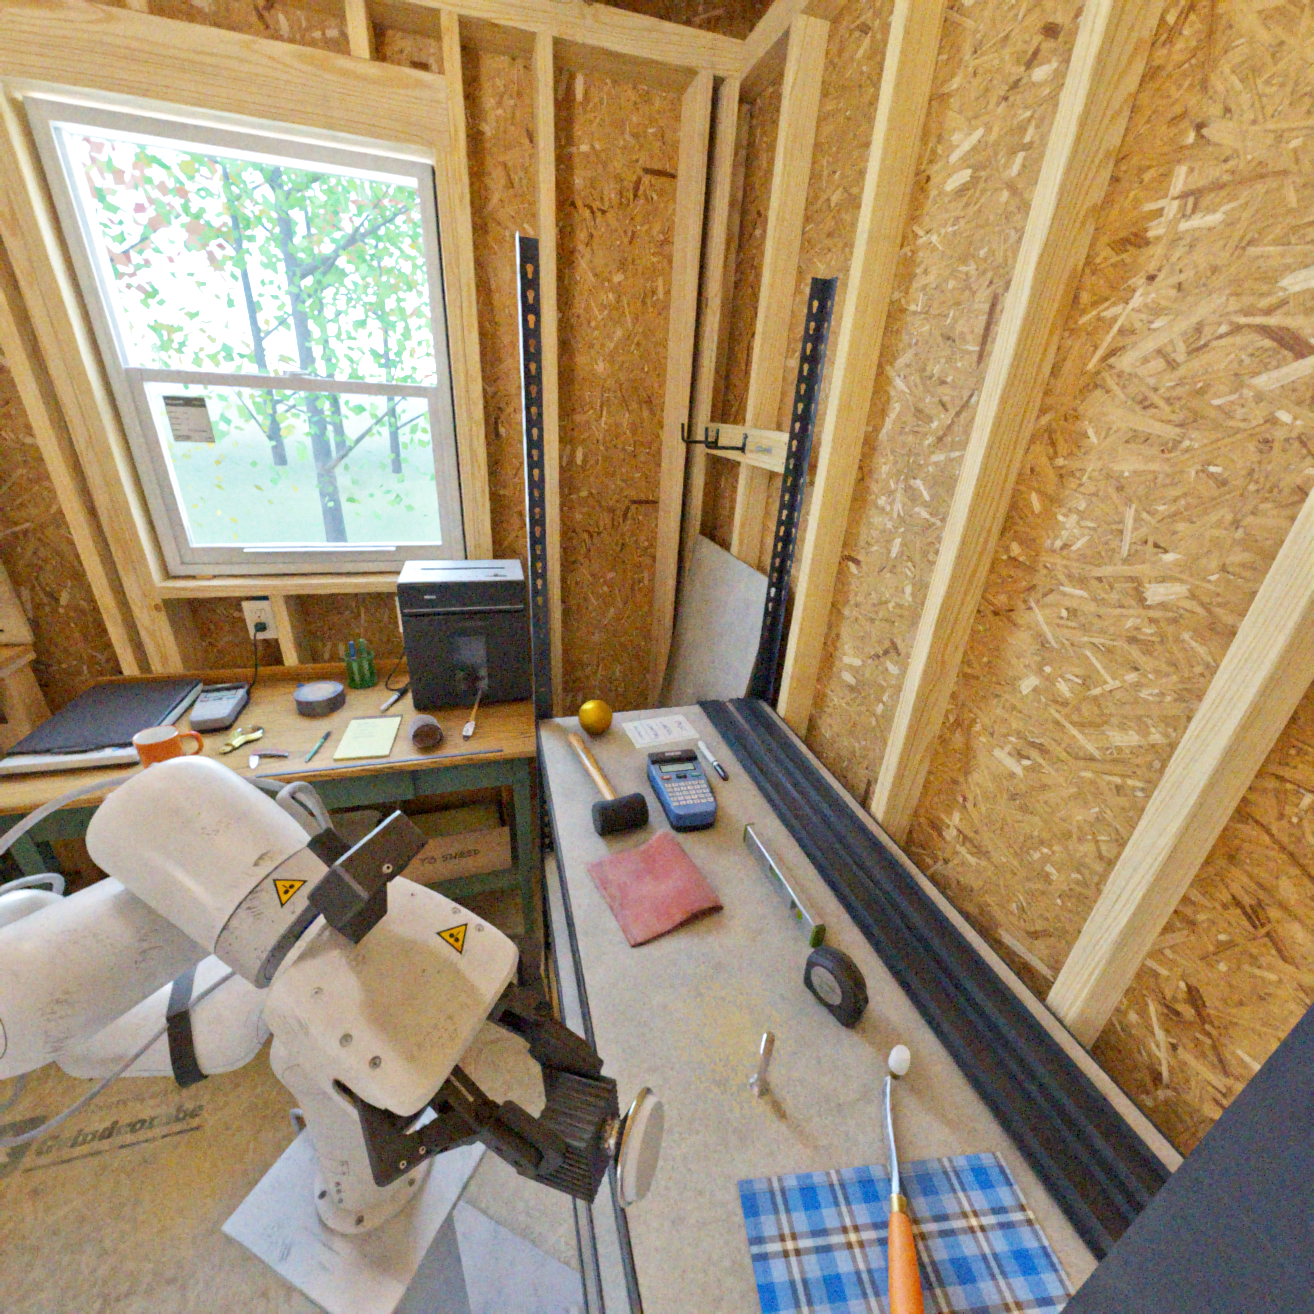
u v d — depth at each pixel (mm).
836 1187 567
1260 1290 63
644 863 939
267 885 300
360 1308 565
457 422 1596
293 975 286
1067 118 677
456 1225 1164
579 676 2194
